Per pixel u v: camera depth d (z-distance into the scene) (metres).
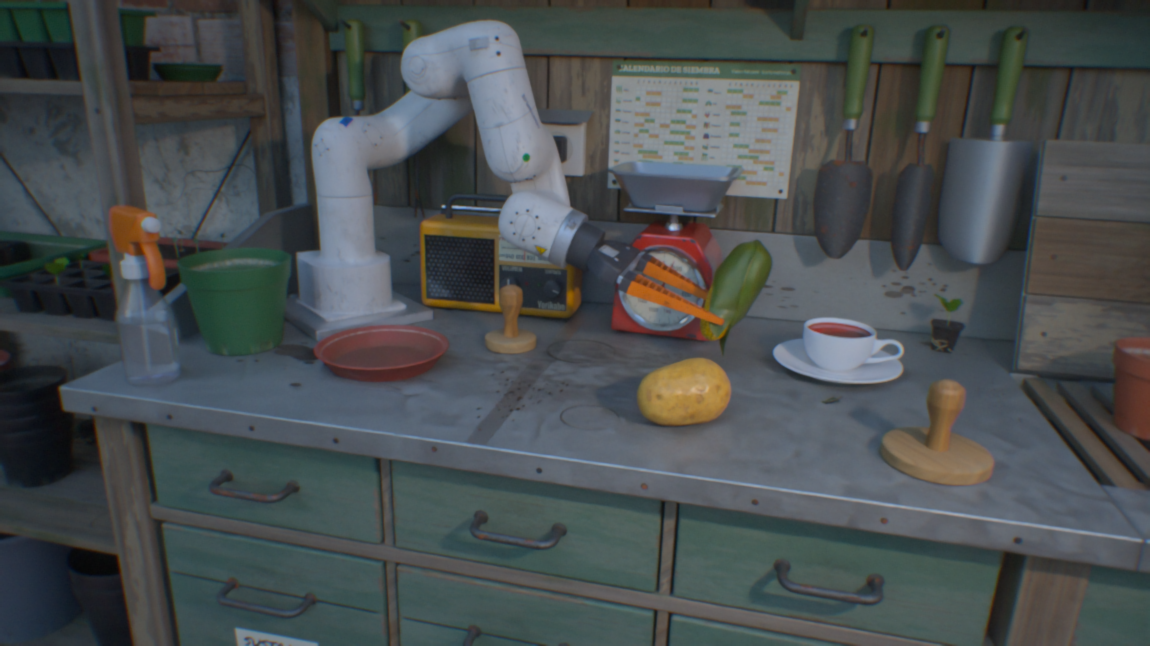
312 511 0.915
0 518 1.317
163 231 1.525
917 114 1.058
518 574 0.871
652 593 0.838
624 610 0.849
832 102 1.131
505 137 0.969
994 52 1.046
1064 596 0.721
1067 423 0.894
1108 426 0.889
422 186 1.325
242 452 0.914
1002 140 1.041
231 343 1.010
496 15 1.192
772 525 0.776
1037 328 1.015
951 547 0.738
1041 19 1.023
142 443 0.960
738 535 0.789
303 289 1.178
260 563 0.959
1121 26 1.004
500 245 1.182
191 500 0.956
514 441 0.805
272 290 1.013
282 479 0.911
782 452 0.798
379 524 0.899
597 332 1.157
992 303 1.156
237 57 1.386
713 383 0.822
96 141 1.034
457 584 0.894
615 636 0.862
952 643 0.766
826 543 0.768
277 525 0.934
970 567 0.739
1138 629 0.719
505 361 1.029
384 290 1.171
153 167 1.487
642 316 1.132
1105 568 0.710
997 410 0.917
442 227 1.194
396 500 0.880
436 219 1.211
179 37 1.399
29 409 1.357
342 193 1.109
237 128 1.420
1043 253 1.009
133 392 0.899
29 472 1.396
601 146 1.231
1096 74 1.043
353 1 1.260
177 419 0.879
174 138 1.457
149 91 1.102
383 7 1.231
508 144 0.969
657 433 0.832
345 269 1.121
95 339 1.136
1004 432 0.859
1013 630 0.743
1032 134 1.081
